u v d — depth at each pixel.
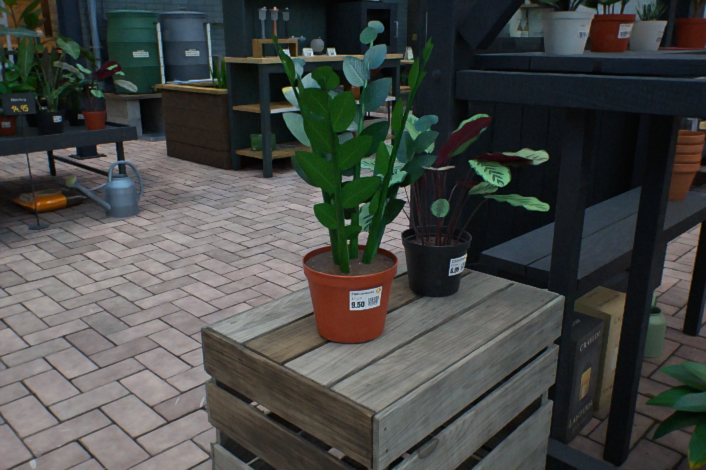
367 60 0.899
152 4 6.964
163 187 4.399
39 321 2.326
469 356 0.874
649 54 1.280
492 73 1.243
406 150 0.945
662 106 1.034
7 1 3.756
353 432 0.766
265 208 3.855
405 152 0.945
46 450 1.599
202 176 4.744
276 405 0.867
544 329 1.040
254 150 4.869
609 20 1.422
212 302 2.486
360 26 5.036
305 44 5.196
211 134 4.978
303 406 0.825
